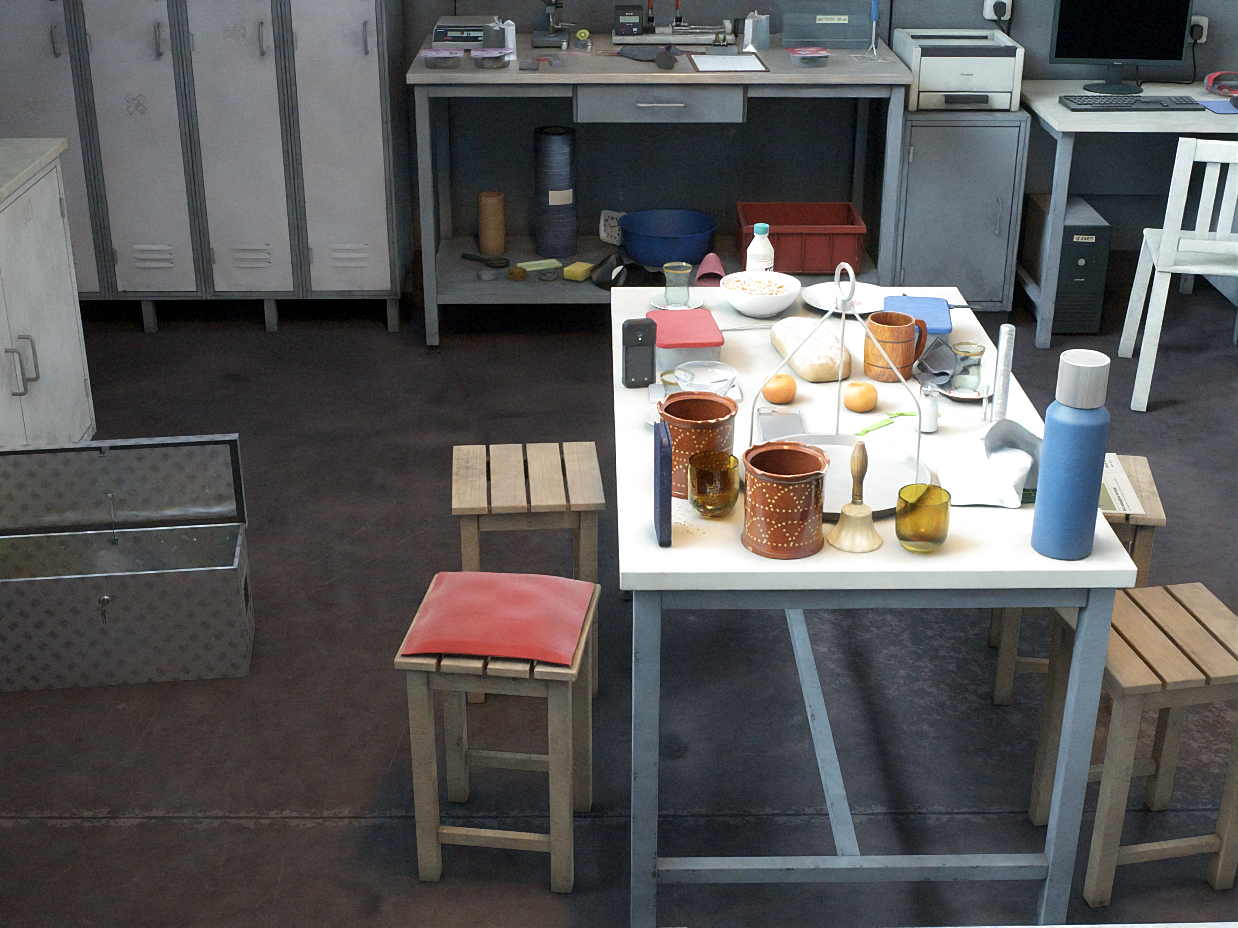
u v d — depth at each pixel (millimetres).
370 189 5223
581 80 4869
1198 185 5632
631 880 2598
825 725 2967
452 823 3008
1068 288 5348
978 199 5308
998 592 2392
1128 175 5663
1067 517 2345
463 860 2909
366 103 5108
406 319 5553
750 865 2601
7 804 3049
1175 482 4376
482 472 3319
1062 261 5309
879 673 3490
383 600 3774
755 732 3284
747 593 2386
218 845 2943
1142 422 4754
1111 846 2740
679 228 5651
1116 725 2649
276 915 2770
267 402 4871
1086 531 2360
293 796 3081
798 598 2391
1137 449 4576
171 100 5094
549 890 2835
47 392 4110
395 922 2756
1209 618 2783
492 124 5626
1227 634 2733
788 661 3534
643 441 2765
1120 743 2650
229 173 5194
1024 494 2573
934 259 5391
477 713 3344
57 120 5113
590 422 4739
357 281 5350
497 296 5170
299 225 5267
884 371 3004
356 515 4178
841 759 3199
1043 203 5513
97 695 3397
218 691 3415
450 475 4402
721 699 3395
